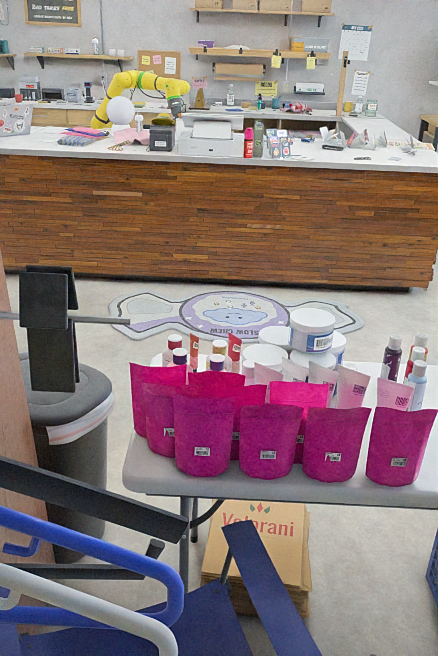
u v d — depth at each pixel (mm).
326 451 1390
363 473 1456
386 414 1358
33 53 5948
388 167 3908
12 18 6001
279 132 3959
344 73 5685
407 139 4804
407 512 2408
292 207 4061
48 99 6098
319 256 4201
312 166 3920
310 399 1434
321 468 1408
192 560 2157
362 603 2022
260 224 4131
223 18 5943
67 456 1891
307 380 1578
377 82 6149
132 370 1480
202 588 1502
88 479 2008
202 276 4293
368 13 5885
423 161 4038
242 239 4163
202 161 3928
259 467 1411
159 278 4428
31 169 4007
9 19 6006
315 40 5781
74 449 1897
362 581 2102
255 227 4141
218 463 1412
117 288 4279
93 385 1956
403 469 1398
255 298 4179
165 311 3943
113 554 264
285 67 6115
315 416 1360
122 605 1982
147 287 4314
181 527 297
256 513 2152
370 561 2181
